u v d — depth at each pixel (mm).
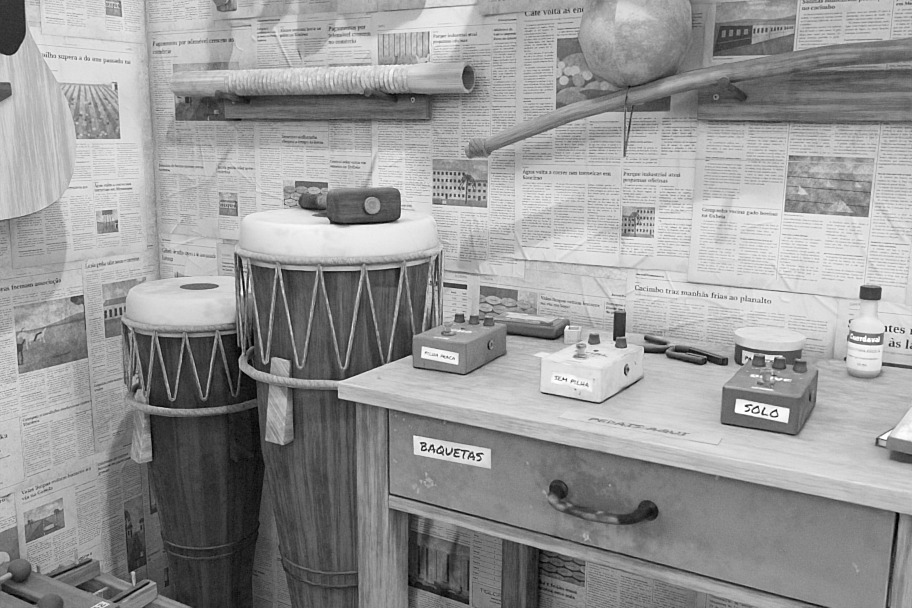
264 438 1341
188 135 1745
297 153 1612
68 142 1481
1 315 1568
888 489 755
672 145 1260
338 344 1246
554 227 1372
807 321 1202
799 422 882
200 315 1435
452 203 1459
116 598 1428
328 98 1534
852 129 1137
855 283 1163
